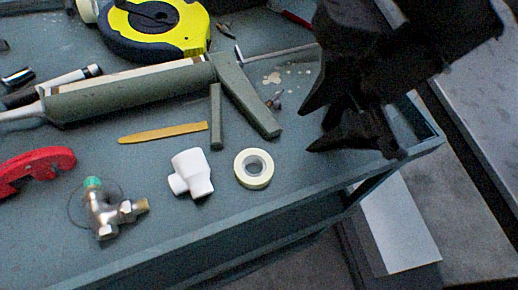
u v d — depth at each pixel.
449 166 1.448
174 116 0.453
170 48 0.471
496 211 0.445
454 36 0.236
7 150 0.398
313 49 0.561
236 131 0.452
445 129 0.513
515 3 0.207
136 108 0.453
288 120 0.472
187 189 0.378
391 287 0.933
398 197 0.982
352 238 0.998
